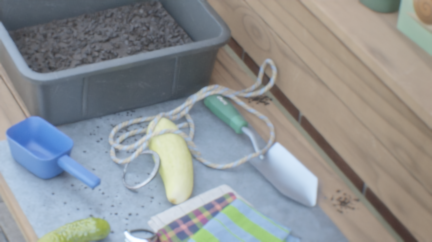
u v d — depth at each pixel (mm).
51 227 1973
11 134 2093
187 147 2076
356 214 2018
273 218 2004
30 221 1983
